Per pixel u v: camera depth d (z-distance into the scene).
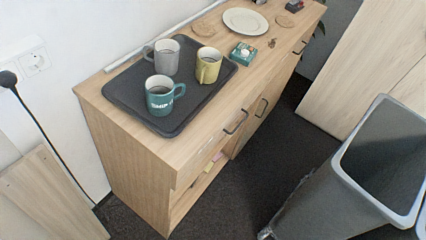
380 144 1.195
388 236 0.879
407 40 1.336
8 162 0.708
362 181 1.345
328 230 1.015
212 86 0.886
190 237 1.420
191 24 1.087
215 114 0.821
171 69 0.855
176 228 1.435
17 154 0.719
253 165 1.764
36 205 0.836
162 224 1.188
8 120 0.681
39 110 0.747
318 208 0.987
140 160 0.830
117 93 0.796
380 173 1.223
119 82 0.818
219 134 0.901
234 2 1.259
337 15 1.875
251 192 1.644
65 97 0.803
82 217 1.070
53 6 0.617
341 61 1.602
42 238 0.997
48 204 0.878
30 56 0.594
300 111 2.020
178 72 0.897
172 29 1.021
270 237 1.496
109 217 1.406
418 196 0.799
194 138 0.754
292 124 2.047
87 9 0.699
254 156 1.808
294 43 1.138
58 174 0.857
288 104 2.172
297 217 1.127
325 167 1.013
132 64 0.857
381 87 1.554
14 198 0.755
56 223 0.954
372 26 1.391
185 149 0.727
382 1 1.299
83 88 0.790
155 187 0.909
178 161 0.701
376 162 1.248
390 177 1.095
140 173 0.913
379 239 0.934
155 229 1.412
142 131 0.736
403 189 0.922
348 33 1.482
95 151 1.103
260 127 1.972
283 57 1.090
